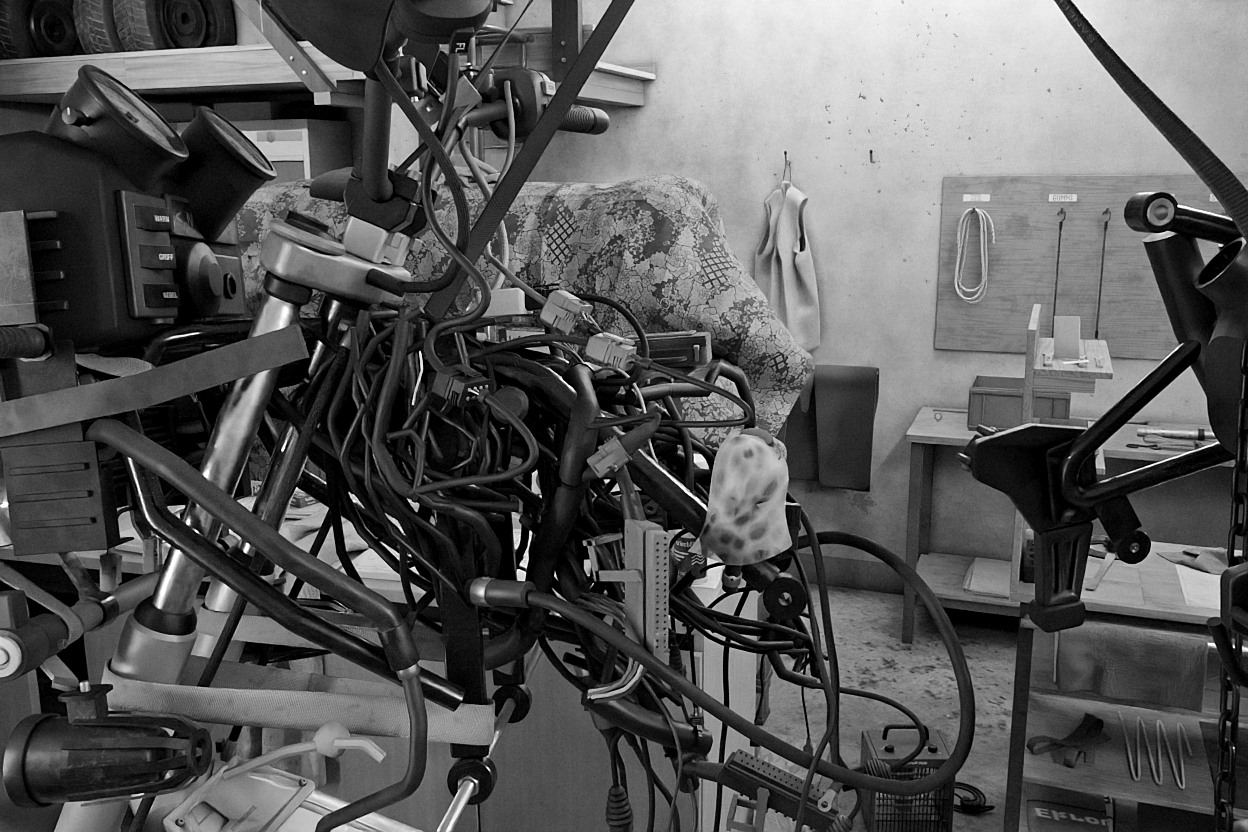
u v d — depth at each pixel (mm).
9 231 896
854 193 4604
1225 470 4301
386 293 1019
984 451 1049
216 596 1168
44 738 887
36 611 2741
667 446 1062
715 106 4744
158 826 1045
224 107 5288
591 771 2044
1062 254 4347
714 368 1099
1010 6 4251
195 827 1061
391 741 2158
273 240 932
